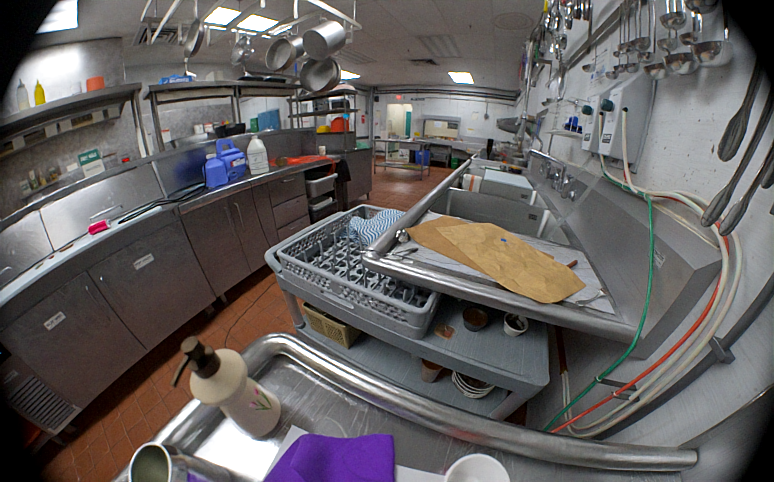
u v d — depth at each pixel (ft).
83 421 1.390
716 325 0.436
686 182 0.821
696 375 0.479
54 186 2.997
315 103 9.271
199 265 3.908
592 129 1.984
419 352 1.698
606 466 0.449
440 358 1.611
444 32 7.359
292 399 0.872
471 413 0.751
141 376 2.789
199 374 0.479
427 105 21.030
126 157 4.876
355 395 0.924
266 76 11.453
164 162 3.639
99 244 1.826
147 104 5.936
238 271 5.004
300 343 1.014
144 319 2.736
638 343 0.979
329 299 1.966
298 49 5.378
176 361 3.357
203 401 0.475
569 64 3.113
